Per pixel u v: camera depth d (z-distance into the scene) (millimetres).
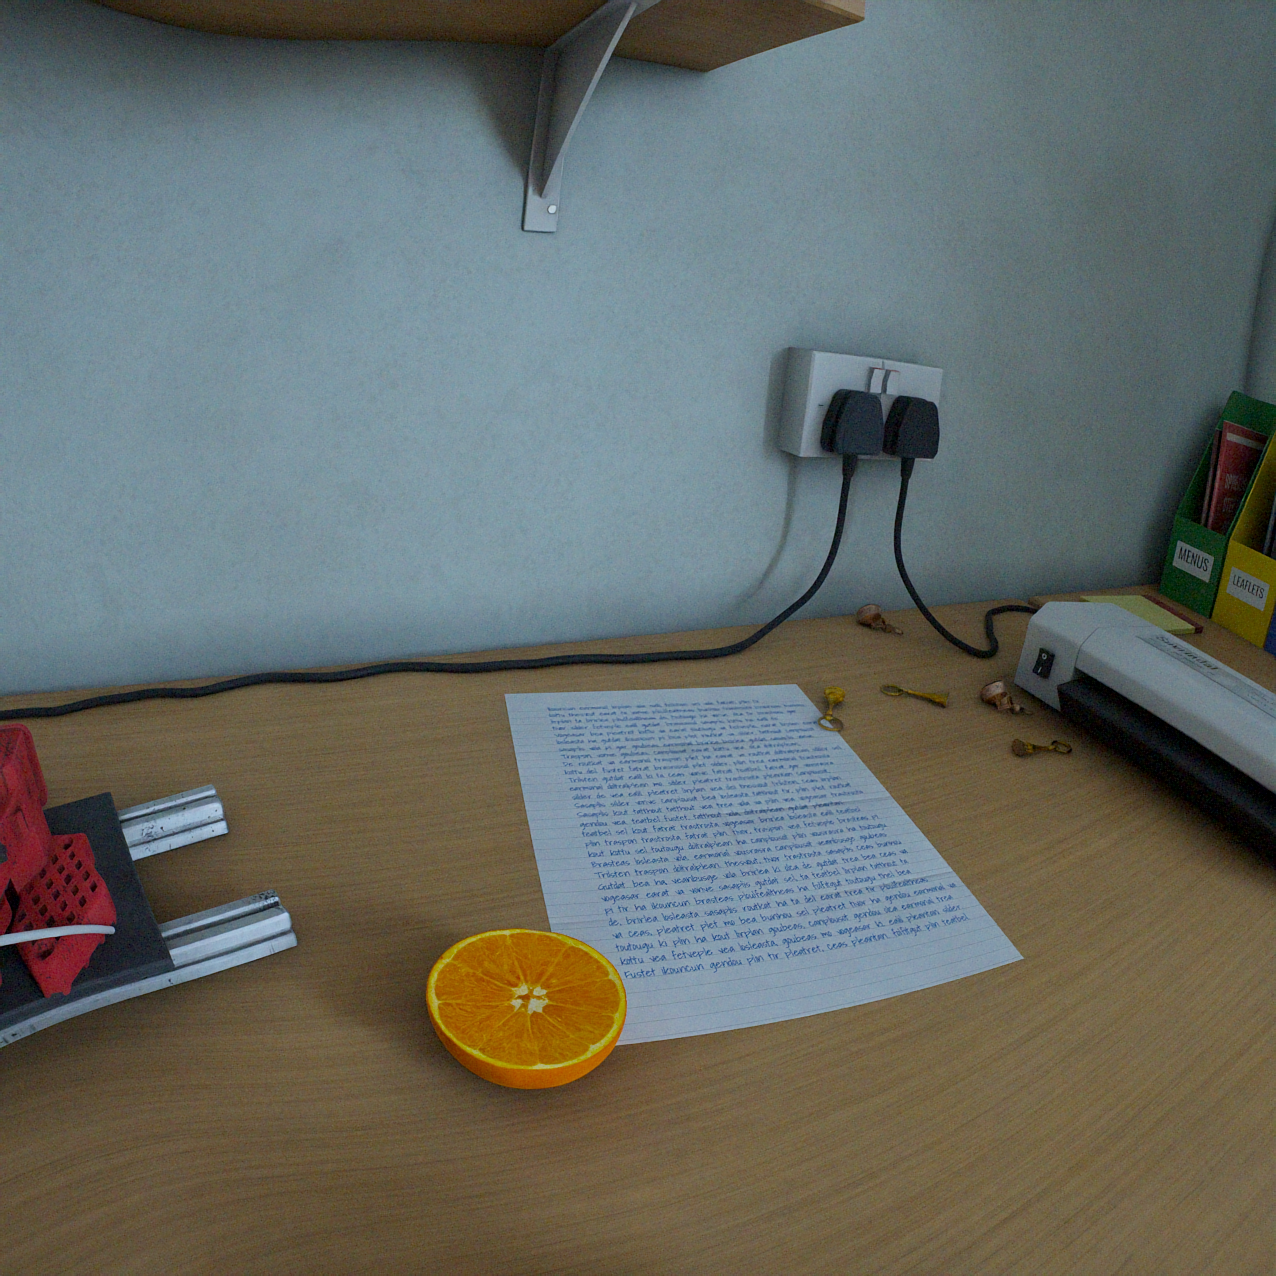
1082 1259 184
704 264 582
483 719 511
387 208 472
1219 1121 226
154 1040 232
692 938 345
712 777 471
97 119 354
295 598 551
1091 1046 271
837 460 700
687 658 620
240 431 490
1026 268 710
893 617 747
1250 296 923
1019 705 573
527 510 602
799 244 605
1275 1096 236
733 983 320
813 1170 227
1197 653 540
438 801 424
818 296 631
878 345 673
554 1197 212
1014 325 729
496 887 366
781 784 469
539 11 377
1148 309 816
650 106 511
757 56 520
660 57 478
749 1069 275
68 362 406
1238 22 706
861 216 616
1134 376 843
